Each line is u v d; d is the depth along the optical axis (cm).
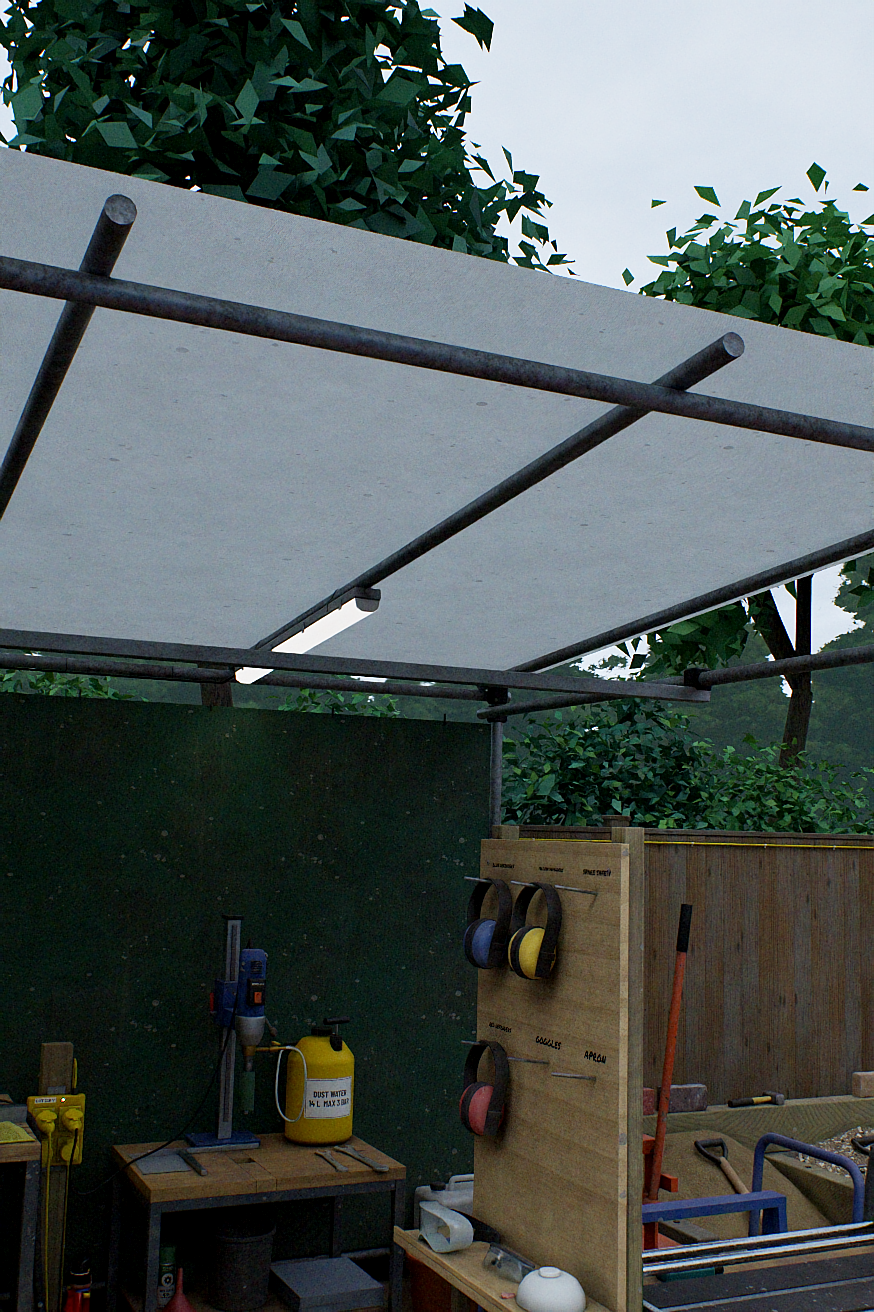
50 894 475.0
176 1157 452.5
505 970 270.1
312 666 364.2
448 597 425.6
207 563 383.8
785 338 240.7
